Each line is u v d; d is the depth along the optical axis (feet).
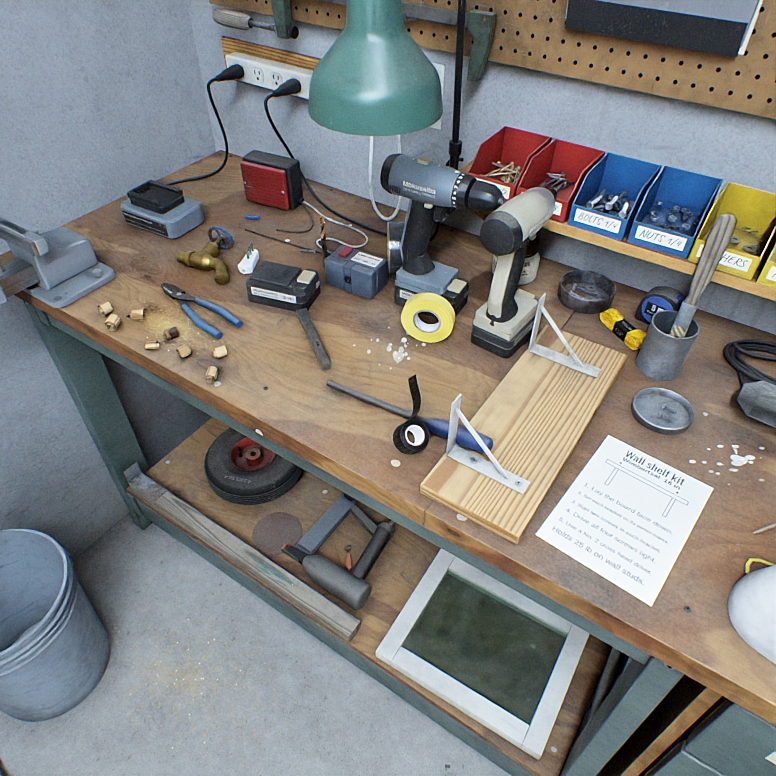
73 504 5.390
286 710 4.752
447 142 3.879
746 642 2.177
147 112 4.484
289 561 4.940
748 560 2.401
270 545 5.037
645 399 3.033
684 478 2.692
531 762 3.933
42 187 4.060
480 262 3.917
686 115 3.043
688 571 2.376
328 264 3.607
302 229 4.191
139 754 4.528
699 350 3.318
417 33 3.483
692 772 2.634
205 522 5.042
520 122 3.537
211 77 4.691
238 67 4.233
